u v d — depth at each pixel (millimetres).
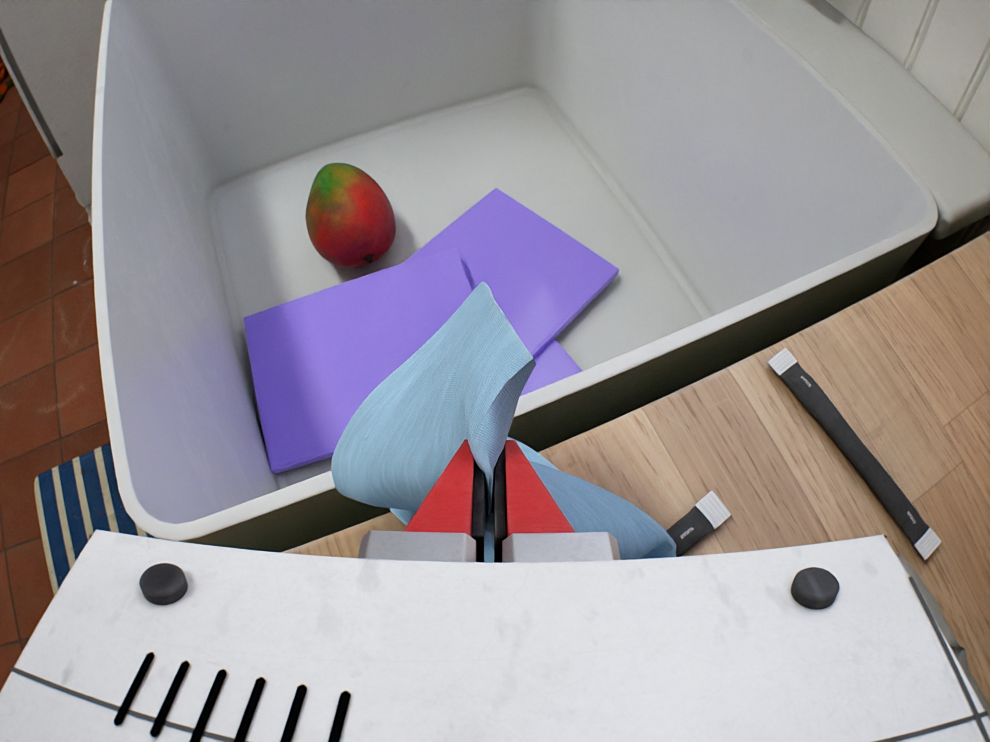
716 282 666
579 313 690
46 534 1106
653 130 677
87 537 1111
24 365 1317
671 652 64
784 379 266
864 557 75
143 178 502
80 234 1520
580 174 804
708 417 263
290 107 760
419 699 59
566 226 761
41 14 721
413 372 186
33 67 779
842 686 57
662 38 599
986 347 279
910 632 62
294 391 632
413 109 842
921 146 406
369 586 73
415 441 156
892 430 257
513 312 679
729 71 531
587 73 757
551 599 72
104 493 1161
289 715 55
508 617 70
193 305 544
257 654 62
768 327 362
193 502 358
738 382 271
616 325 693
